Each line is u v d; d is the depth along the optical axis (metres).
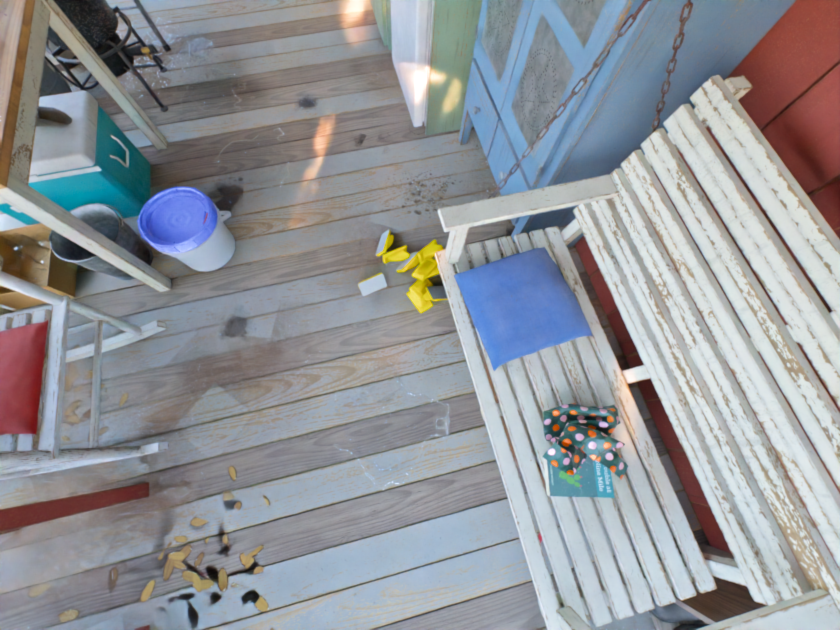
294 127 1.940
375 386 1.484
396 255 1.626
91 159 1.409
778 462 0.733
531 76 1.076
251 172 1.837
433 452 1.401
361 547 1.292
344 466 1.380
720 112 0.734
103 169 1.469
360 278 1.646
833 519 0.657
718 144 0.963
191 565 1.267
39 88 1.142
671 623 1.163
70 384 1.470
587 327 1.042
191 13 2.236
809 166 0.785
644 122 0.988
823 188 0.770
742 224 0.725
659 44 0.763
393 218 1.756
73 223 1.142
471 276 1.085
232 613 1.222
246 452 1.393
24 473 1.294
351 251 1.692
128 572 1.258
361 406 1.456
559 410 0.973
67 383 1.472
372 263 1.674
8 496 1.332
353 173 1.843
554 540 0.905
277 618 1.219
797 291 0.660
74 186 1.493
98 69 1.471
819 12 0.716
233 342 1.538
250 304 1.597
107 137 1.538
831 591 0.674
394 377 1.509
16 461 0.896
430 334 1.561
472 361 1.056
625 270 0.992
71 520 1.309
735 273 0.748
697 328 0.834
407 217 1.759
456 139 1.927
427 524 1.319
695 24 0.739
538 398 1.026
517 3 1.063
